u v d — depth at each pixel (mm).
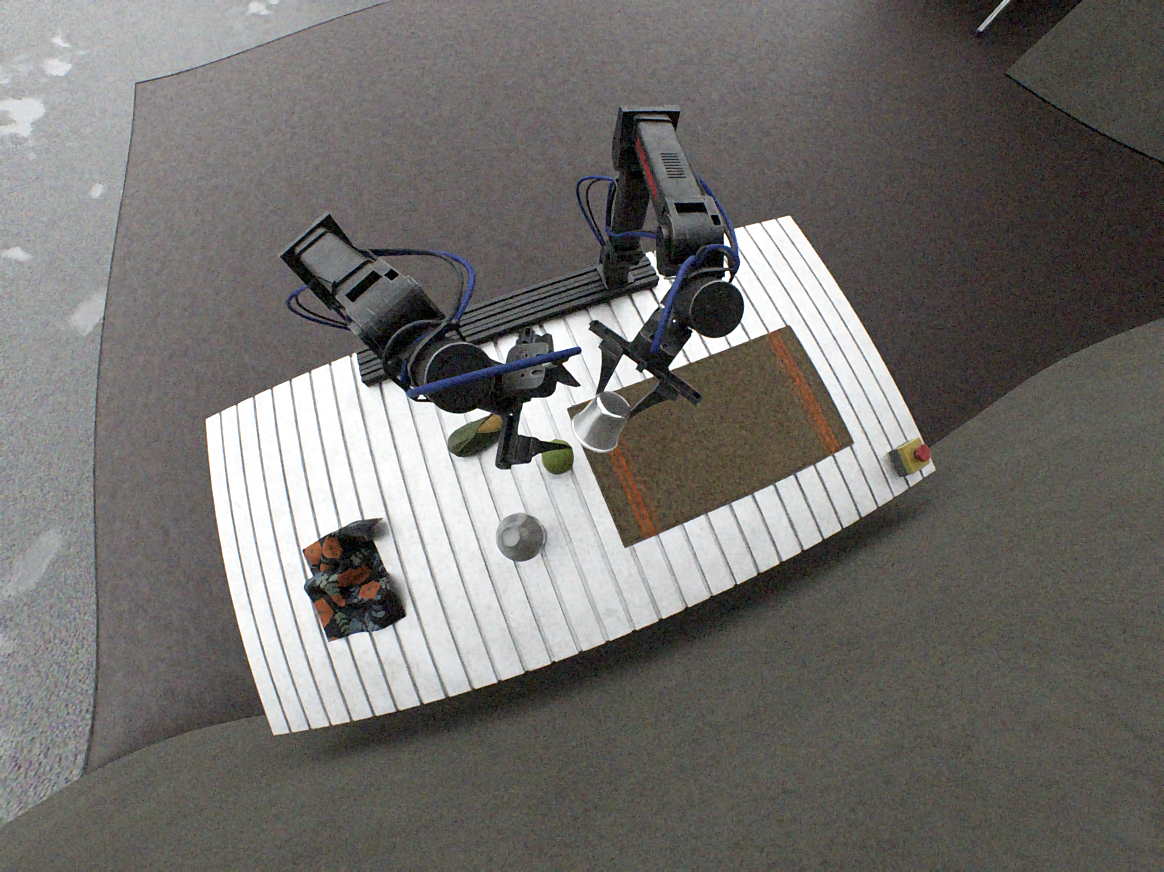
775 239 1031
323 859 375
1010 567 418
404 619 780
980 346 1753
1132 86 2171
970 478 864
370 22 2694
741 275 996
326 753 763
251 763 763
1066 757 216
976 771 222
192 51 2711
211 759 858
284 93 2413
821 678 454
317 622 777
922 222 1989
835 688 414
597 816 359
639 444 873
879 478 848
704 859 248
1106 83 2221
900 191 2057
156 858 511
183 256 1971
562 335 950
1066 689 250
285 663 747
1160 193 2086
